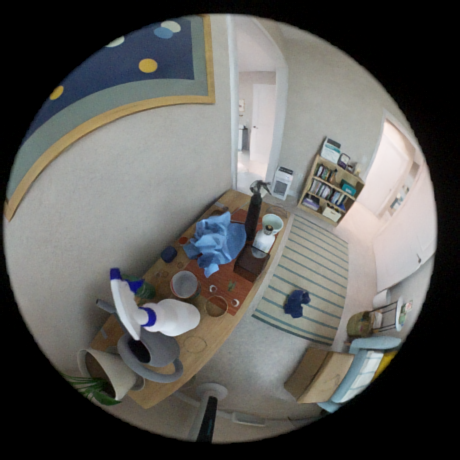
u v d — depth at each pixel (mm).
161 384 130
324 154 1000
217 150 451
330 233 1366
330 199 1275
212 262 383
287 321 808
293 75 490
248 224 388
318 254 1194
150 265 416
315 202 1479
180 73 128
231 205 581
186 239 456
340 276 966
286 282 1049
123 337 134
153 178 289
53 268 90
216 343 246
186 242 447
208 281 367
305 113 866
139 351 166
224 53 122
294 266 1144
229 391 398
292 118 1031
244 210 556
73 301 137
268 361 586
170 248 417
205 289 351
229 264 401
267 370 522
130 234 296
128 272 329
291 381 332
